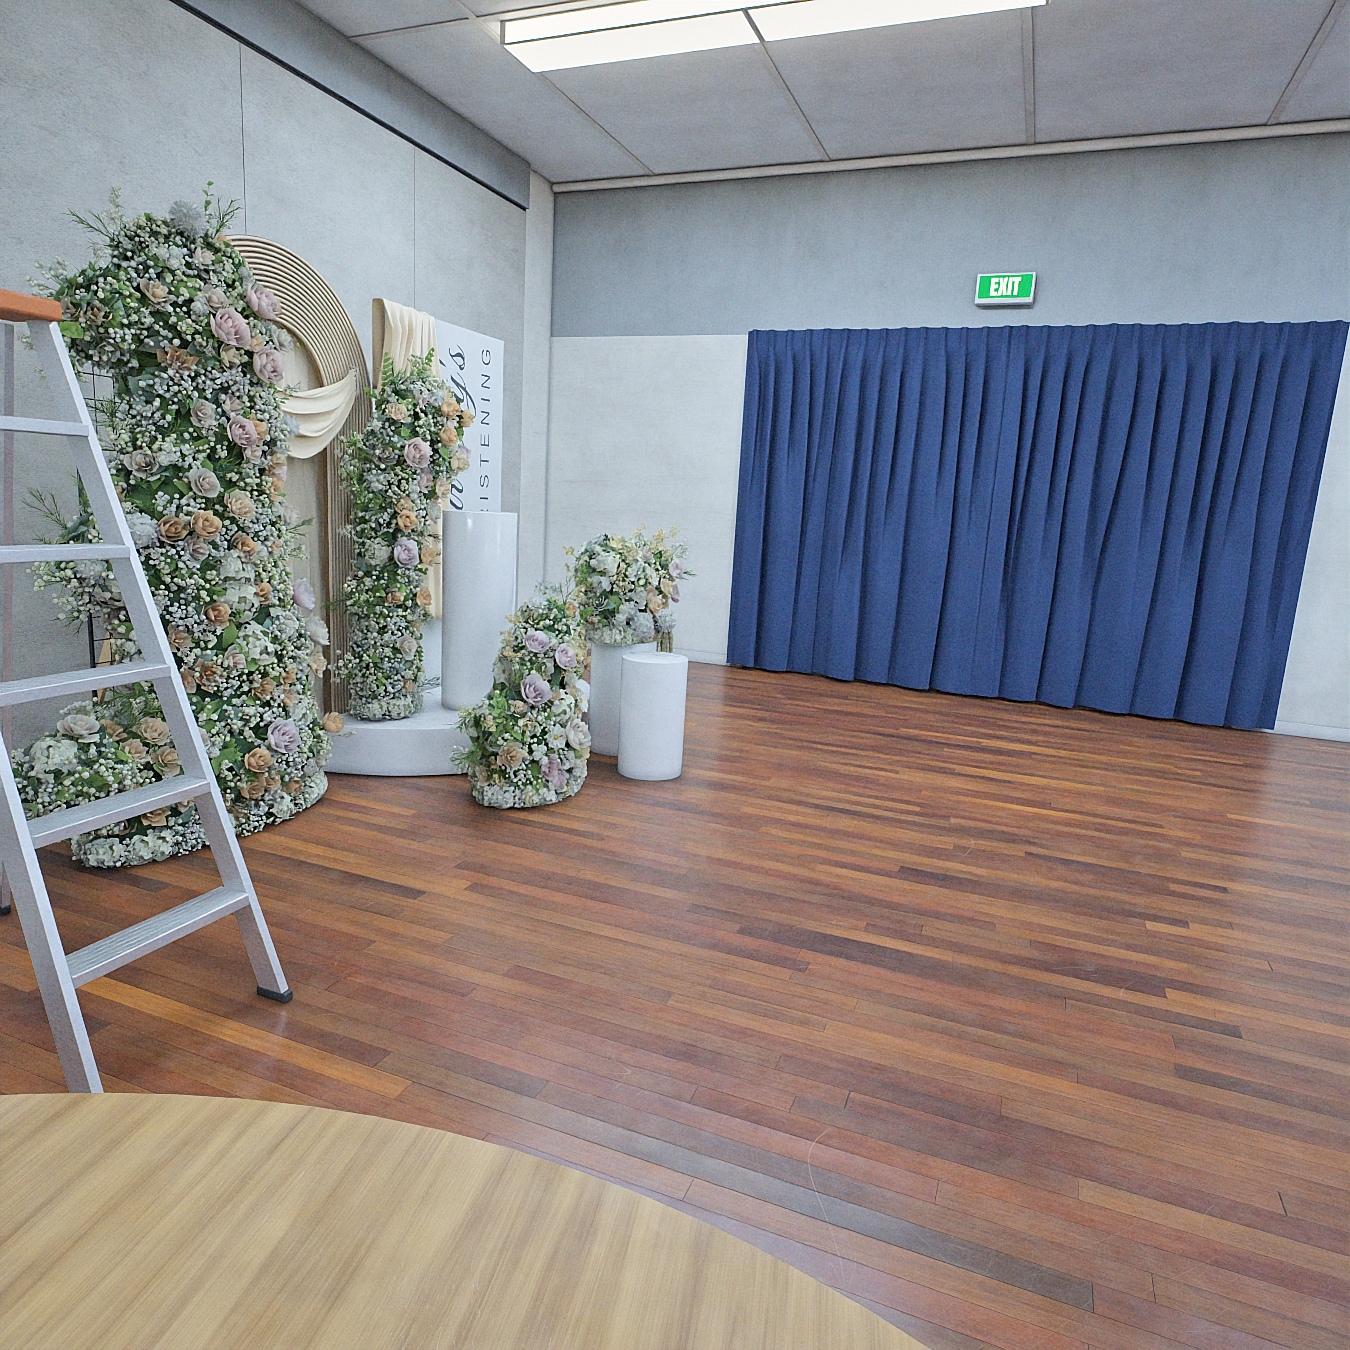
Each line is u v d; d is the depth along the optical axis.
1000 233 5.475
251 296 2.880
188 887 2.594
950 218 5.563
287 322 3.454
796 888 2.815
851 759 4.291
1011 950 2.490
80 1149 0.581
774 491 6.150
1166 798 3.953
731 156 5.752
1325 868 3.230
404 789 3.524
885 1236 1.486
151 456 2.689
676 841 3.145
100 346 2.562
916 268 5.679
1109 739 4.968
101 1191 0.549
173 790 1.924
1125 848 3.318
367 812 3.258
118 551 1.929
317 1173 0.575
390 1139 0.609
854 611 6.026
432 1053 1.899
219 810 2.014
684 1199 1.541
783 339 5.946
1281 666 5.225
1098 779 4.186
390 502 3.612
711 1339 0.478
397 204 4.976
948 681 5.886
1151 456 5.317
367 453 3.612
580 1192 0.573
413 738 3.652
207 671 2.866
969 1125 1.768
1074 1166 1.671
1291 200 4.927
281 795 3.090
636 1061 1.910
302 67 4.249
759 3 3.807
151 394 2.703
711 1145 1.674
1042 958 2.454
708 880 2.838
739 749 4.357
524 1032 1.990
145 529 2.624
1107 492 5.401
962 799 3.782
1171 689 5.392
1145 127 4.999
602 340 6.529
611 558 3.781
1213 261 5.101
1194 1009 2.238
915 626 5.903
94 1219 0.528
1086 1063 1.991
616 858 2.970
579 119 5.312
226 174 3.965
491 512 3.909
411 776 3.685
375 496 3.579
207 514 2.741
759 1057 1.947
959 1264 1.439
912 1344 0.483
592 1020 2.050
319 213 4.475
